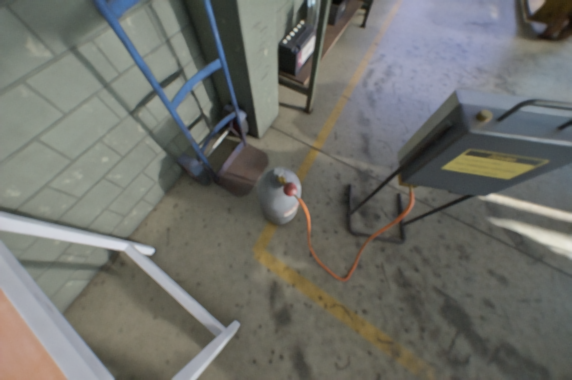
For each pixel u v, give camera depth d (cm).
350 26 198.8
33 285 36.3
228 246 106.3
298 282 98.1
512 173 50.2
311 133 139.4
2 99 51.7
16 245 67.5
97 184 82.5
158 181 111.3
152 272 81.1
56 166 67.8
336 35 158.5
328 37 157.5
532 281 96.5
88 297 96.8
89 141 73.2
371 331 88.9
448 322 89.9
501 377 81.4
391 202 115.7
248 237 108.2
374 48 181.9
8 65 50.3
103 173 82.7
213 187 122.0
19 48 50.6
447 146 47.0
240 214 114.1
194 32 91.4
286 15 153.3
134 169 94.7
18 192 62.2
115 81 72.3
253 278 99.2
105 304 95.3
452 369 82.8
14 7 47.4
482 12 206.2
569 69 164.5
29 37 51.3
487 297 93.9
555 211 111.7
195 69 100.7
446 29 193.5
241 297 95.6
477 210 112.7
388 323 90.1
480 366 83.0
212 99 121.1
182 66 93.5
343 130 140.1
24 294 32.5
